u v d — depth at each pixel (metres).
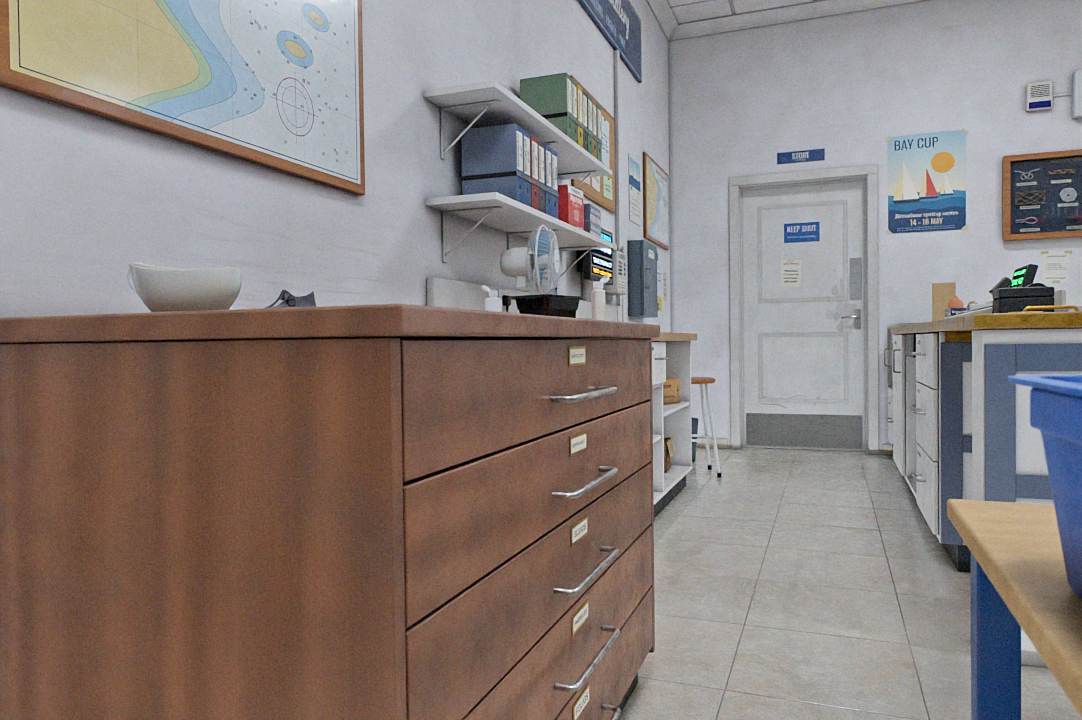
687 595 2.523
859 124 5.516
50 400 0.932
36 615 0.950
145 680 0.885
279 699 0.814
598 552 1.430
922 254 5.386
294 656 0.805
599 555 1.436
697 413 5.990
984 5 5.213
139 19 1.365
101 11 1.293
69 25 1.239
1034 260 5.140
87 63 1.268
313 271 1.857
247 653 0.829
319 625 0.793
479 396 0.947
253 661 0.826
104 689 0.910
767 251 5.873
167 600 0.869
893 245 5.453
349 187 1.961
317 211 1.873
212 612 0.845
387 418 0.757
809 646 2.092
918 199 5.384
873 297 5.496
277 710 0.815
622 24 4.589
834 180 5.659
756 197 5.894
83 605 0.919
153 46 1.393
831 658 2.012
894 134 5.434
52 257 1.233
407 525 0.784
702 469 4.981
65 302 1.253
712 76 5.889
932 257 5.364
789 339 5.829
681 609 2.392
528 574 1.098
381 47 2.145
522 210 2.481
